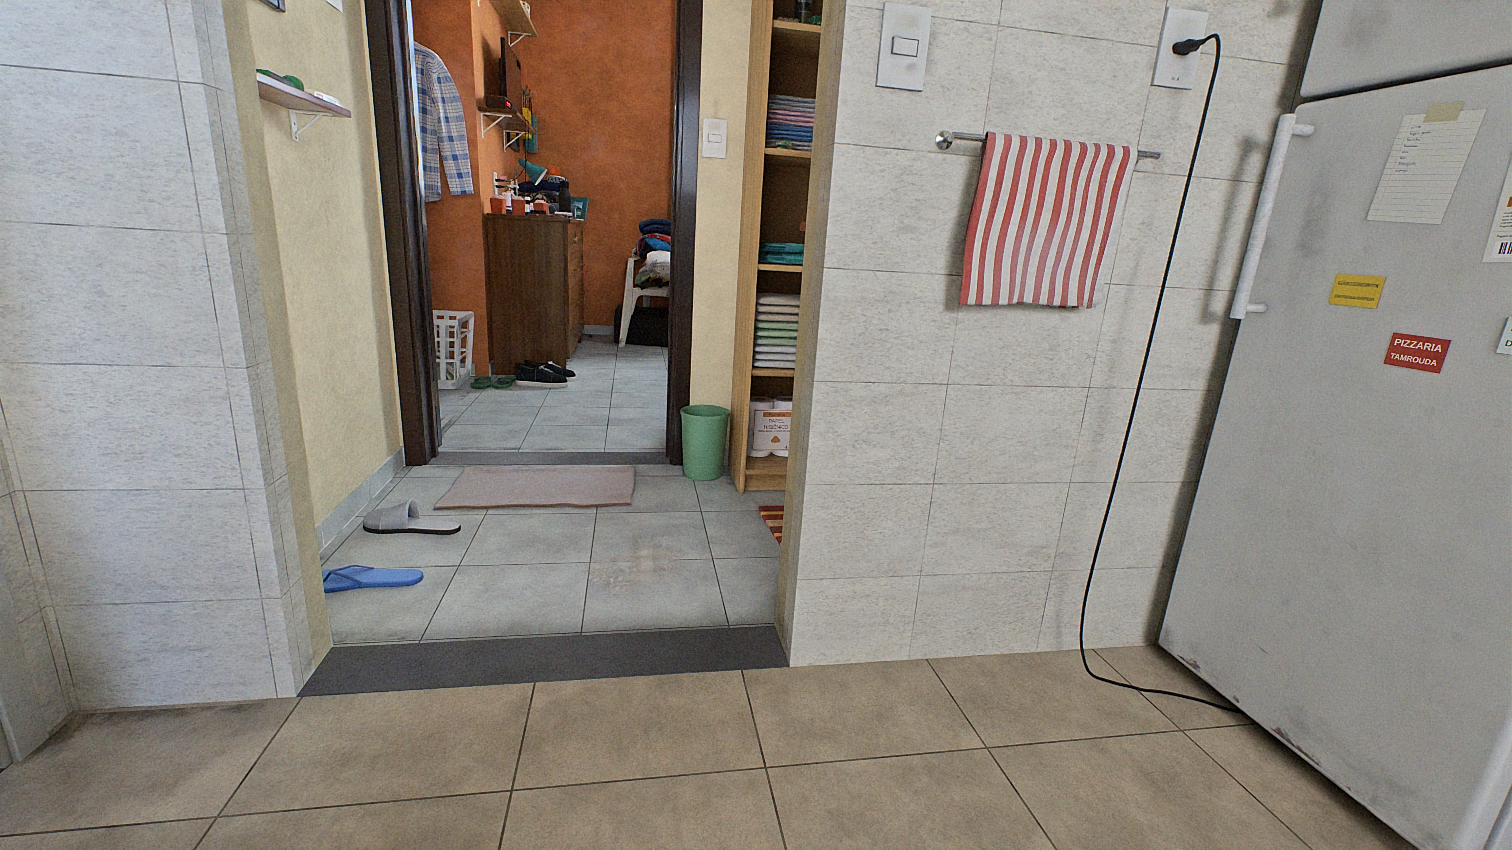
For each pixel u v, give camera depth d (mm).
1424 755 968
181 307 994
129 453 1037
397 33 2023
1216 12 1150
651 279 4881
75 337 981
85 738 1077
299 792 1003
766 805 1033
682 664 1354
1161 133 1193
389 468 2192
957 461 1306
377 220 2091
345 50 1848
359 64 1943
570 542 1848
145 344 1000
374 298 2072
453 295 3610
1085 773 1138
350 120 1885
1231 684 1279
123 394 1013
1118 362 1309
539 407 3185
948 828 1013
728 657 1386
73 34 884
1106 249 1165
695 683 1302
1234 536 1275
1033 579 1420
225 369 1028
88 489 1041
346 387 1875
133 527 1068
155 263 973
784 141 2019
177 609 1117
